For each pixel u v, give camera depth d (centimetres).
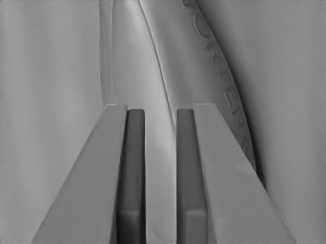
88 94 19.8
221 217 7.0
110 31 16.6
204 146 9.0
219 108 16.6
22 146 20.9
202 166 8.6
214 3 18.0
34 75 20.1
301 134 18.3
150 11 16.2
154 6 16.3
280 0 17.5
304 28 17.5
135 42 16.3
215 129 9.6
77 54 19.5
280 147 18.6
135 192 8.1
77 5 19.1
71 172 8.2
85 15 19.1
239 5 17.8
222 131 9.5
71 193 7.6
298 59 17.8
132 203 7.8
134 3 16.2
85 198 7.5
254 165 17.8
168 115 16.3
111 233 6.9
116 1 16.4
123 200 7.9
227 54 18.3
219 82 16.8
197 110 10.4
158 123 16.3
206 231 7.7
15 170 21.2
